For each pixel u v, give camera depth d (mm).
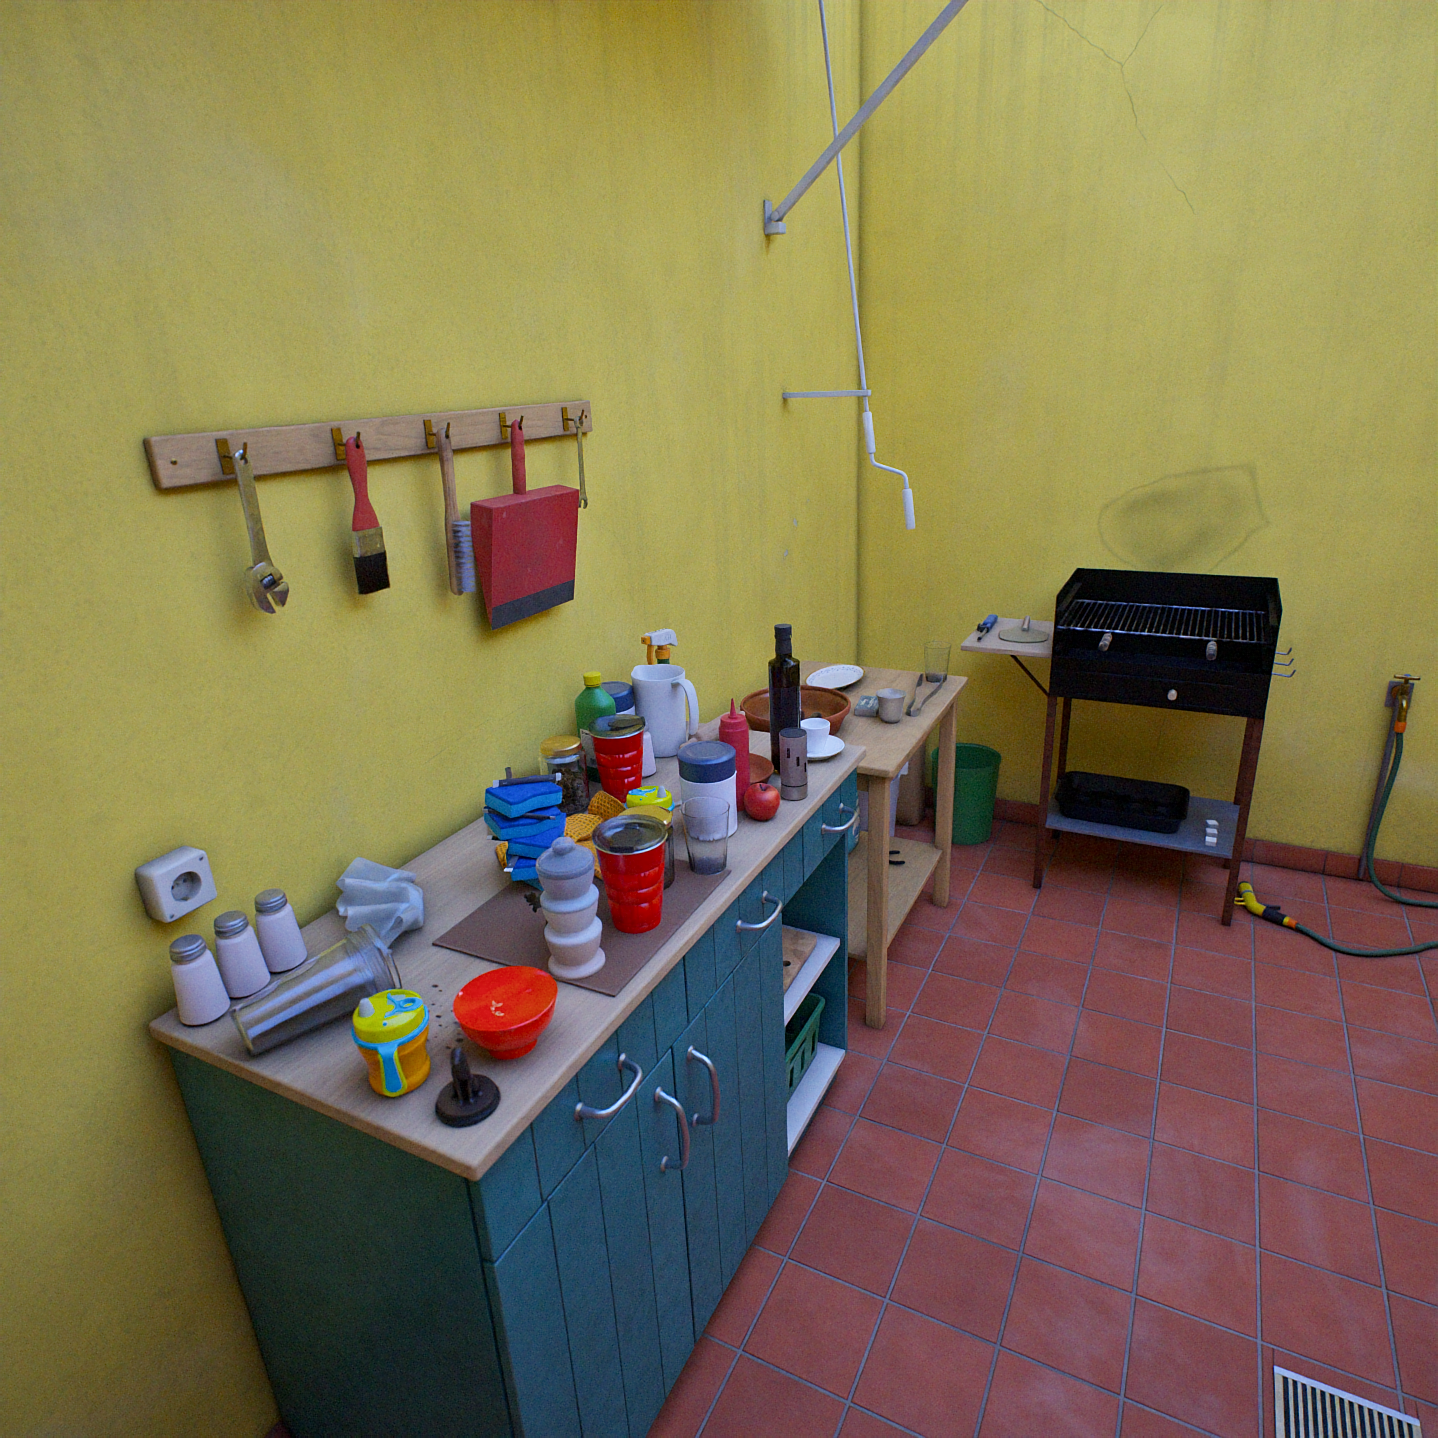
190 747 1209
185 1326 1307
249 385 1220
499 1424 1137
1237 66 2458
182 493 1159
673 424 2159
